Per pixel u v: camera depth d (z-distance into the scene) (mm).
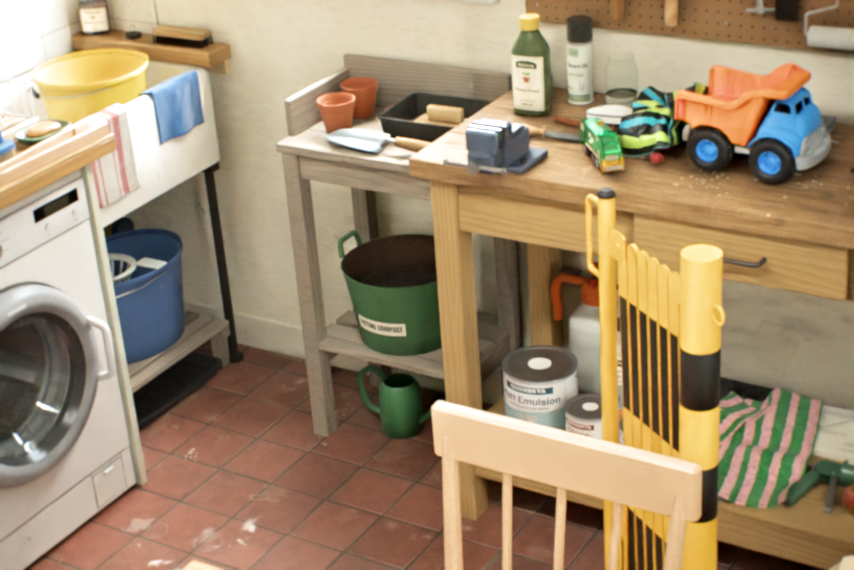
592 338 3597
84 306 3547
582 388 3674
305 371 4301
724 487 3260
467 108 3659
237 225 4295
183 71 4027
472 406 3483
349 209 4061
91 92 3817
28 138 3476
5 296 3294
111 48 4132
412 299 3674
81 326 3480
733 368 3653
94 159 3445
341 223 4096
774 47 3264
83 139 3418
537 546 3506
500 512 3635
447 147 3266
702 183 3002
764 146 2936
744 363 3632
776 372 3597
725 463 3334
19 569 3524
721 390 3618
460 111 3598
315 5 3838
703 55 3355
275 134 4085
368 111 3738
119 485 3773
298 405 4141
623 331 2589
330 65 3893
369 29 3784
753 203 2903
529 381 3448
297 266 3784
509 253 3769
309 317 3836
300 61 3938
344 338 3872
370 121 3726
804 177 2995
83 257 3515
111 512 3747
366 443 3945
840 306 3441
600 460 2203
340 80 3790
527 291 3873
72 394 3532
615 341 2629
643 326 2520
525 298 3886
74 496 3640
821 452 3368
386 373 4177
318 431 3992
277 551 3558
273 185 4164
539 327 3790
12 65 4027
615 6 3335
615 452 2185
